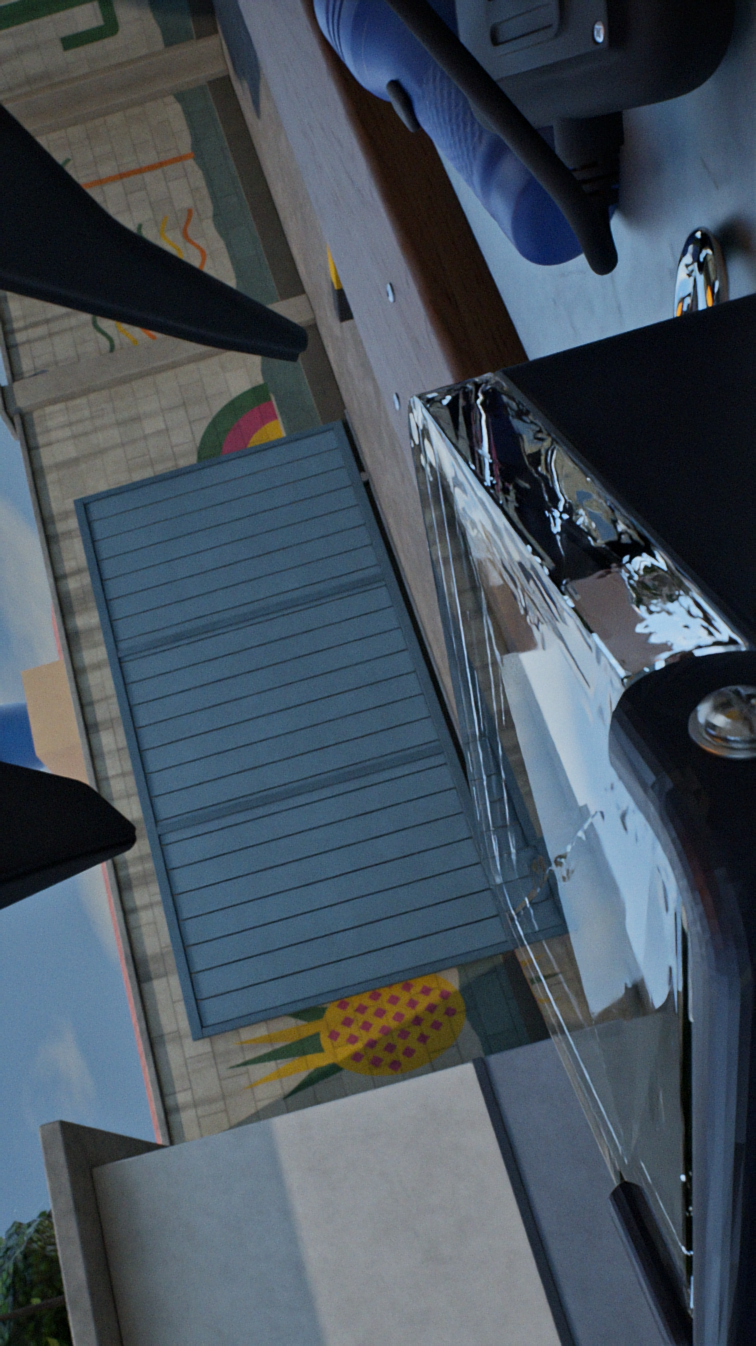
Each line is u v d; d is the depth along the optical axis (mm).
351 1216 4712
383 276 530
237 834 7976
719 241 243
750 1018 77
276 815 7988
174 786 8173
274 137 8805
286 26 599
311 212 7958
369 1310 4576
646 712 83
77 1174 4721
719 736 77
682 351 129
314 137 613
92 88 10770
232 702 8353
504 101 233
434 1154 4755
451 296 459
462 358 448
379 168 490
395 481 7675
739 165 226
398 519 8065
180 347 9590
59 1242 4543
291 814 7975
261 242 9990
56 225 82
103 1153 5192
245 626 8579
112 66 10705
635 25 207
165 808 8121
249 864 7884
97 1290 4546
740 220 232
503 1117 4767
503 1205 4649
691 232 243
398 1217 4686
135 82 10823
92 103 10808
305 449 9076
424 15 231
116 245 87
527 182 279
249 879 7845
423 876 7687
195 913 7809
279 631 8514
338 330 8343
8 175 77
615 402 123
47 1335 9365
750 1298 105
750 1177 91
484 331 451
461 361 447
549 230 287
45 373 9686
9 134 75
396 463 7391
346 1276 4633
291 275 9808
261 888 7810
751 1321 108
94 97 10834
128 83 10815
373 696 8217
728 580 93
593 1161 4658
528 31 231
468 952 7464
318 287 8783
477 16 246
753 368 121
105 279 88
